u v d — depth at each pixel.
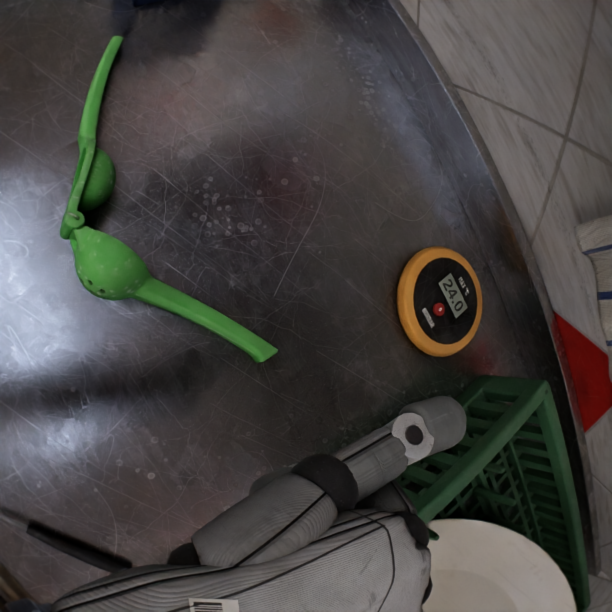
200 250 0.357
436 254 0.438
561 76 0.307
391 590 0.091
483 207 0.454
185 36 0.357
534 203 0.415
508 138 0.400
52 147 0.306
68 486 0.296
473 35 0.359
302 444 0.383
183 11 0.356
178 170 0.352
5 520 0.258
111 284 0.277
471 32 0.358
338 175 0.415
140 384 0.330
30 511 0.278
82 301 0.314
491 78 0.374
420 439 0.134
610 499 0.480
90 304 0.317
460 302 0.447
